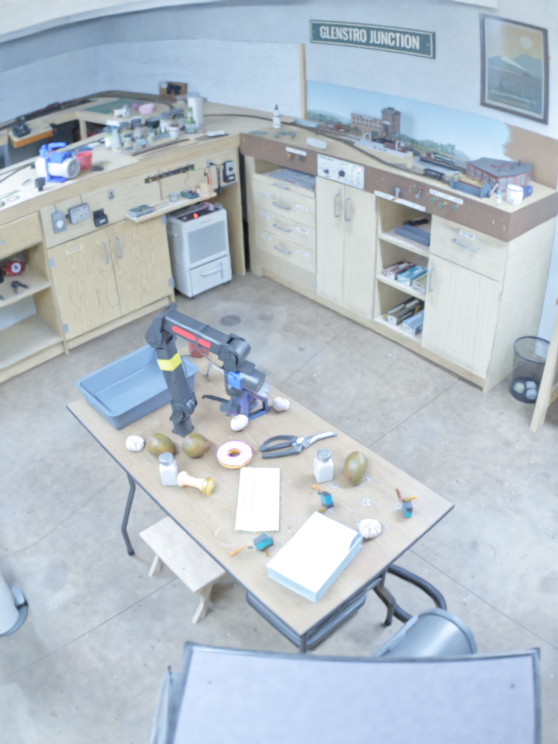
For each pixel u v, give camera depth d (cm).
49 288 354.7
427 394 335.3
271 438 197.2
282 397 216.3
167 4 359.7
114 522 267.3
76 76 582.9
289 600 149.5
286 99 431.5
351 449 194.1
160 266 397.4
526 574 234.4
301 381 348.3
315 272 399.5
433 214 306.7
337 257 378.0
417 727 89.6
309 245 392.9
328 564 152.6
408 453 298.7
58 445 309.3
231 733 90.6
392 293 380.9
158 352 184.9
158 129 421.2
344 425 317.2
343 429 314.8
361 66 369.2
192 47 483.0
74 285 358.7
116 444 198.6
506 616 218.6
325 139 376.0
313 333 387.8
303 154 358.9
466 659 100.0
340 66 382.1
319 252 388.5
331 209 364.1
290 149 365.3
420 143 363.6
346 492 179.4
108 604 231.0
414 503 174.5
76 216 337.2
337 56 379.5
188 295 421.8
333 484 182.2
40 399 341.3
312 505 175.8
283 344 378.8
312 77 405.4
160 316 174.9
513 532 253.8
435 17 307.6
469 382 342.7
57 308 359.1
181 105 493.1
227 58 457.5
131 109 498.6
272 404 208.6
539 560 239.5
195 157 380.3
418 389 339.1
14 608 218.4
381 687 97.4
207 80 488.6
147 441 190.2
